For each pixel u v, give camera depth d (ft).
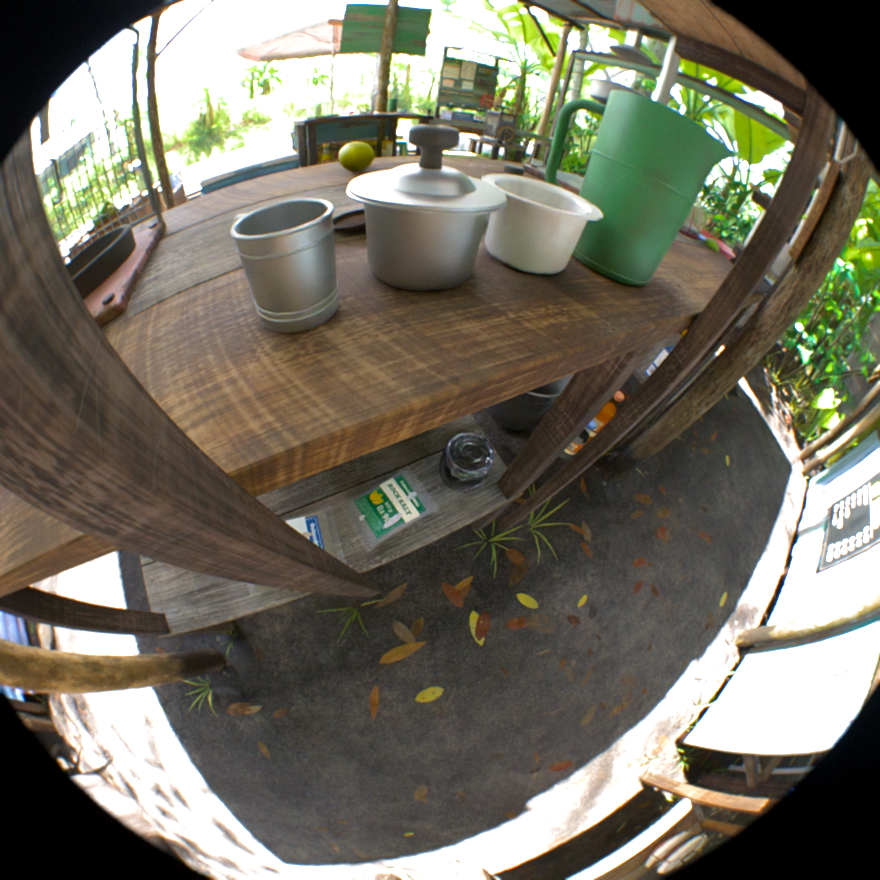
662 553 3.102
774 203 0.349
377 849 0.885
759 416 4.870
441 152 0.415
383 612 2.592
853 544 1.290
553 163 0.722
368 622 2.521
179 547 0.246
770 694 1.034
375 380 0.477
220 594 1.575
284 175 1.177
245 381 0.451
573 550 3.083
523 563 2.967
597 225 0.684
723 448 4.153
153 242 0.710
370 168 1.234
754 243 0.494
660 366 1.048
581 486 3.500
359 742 1.818
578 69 5.268
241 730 1.620
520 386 0.585
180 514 0.205
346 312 0.558
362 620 2.524
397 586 2.743
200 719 1.540
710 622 2.555
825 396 3.665
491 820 1.270
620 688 2.209
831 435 3.345
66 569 0.268
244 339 0.500
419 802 1.432
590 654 2.452
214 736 1.468
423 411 0.488
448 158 1.538
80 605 0.652
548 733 1.961
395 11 1.997
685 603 2.737
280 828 0.846
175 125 13.921
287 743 1.665
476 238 0.528
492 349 0.542
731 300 0.667
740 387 5.286
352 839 0.956
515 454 3.648
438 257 0.524
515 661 2.421
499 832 1.133
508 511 3.267
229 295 0.570
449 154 5.577
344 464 2.204
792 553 2.867
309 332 0.521
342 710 1.996
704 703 1.888
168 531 0.213
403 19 2.341
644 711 1.998
